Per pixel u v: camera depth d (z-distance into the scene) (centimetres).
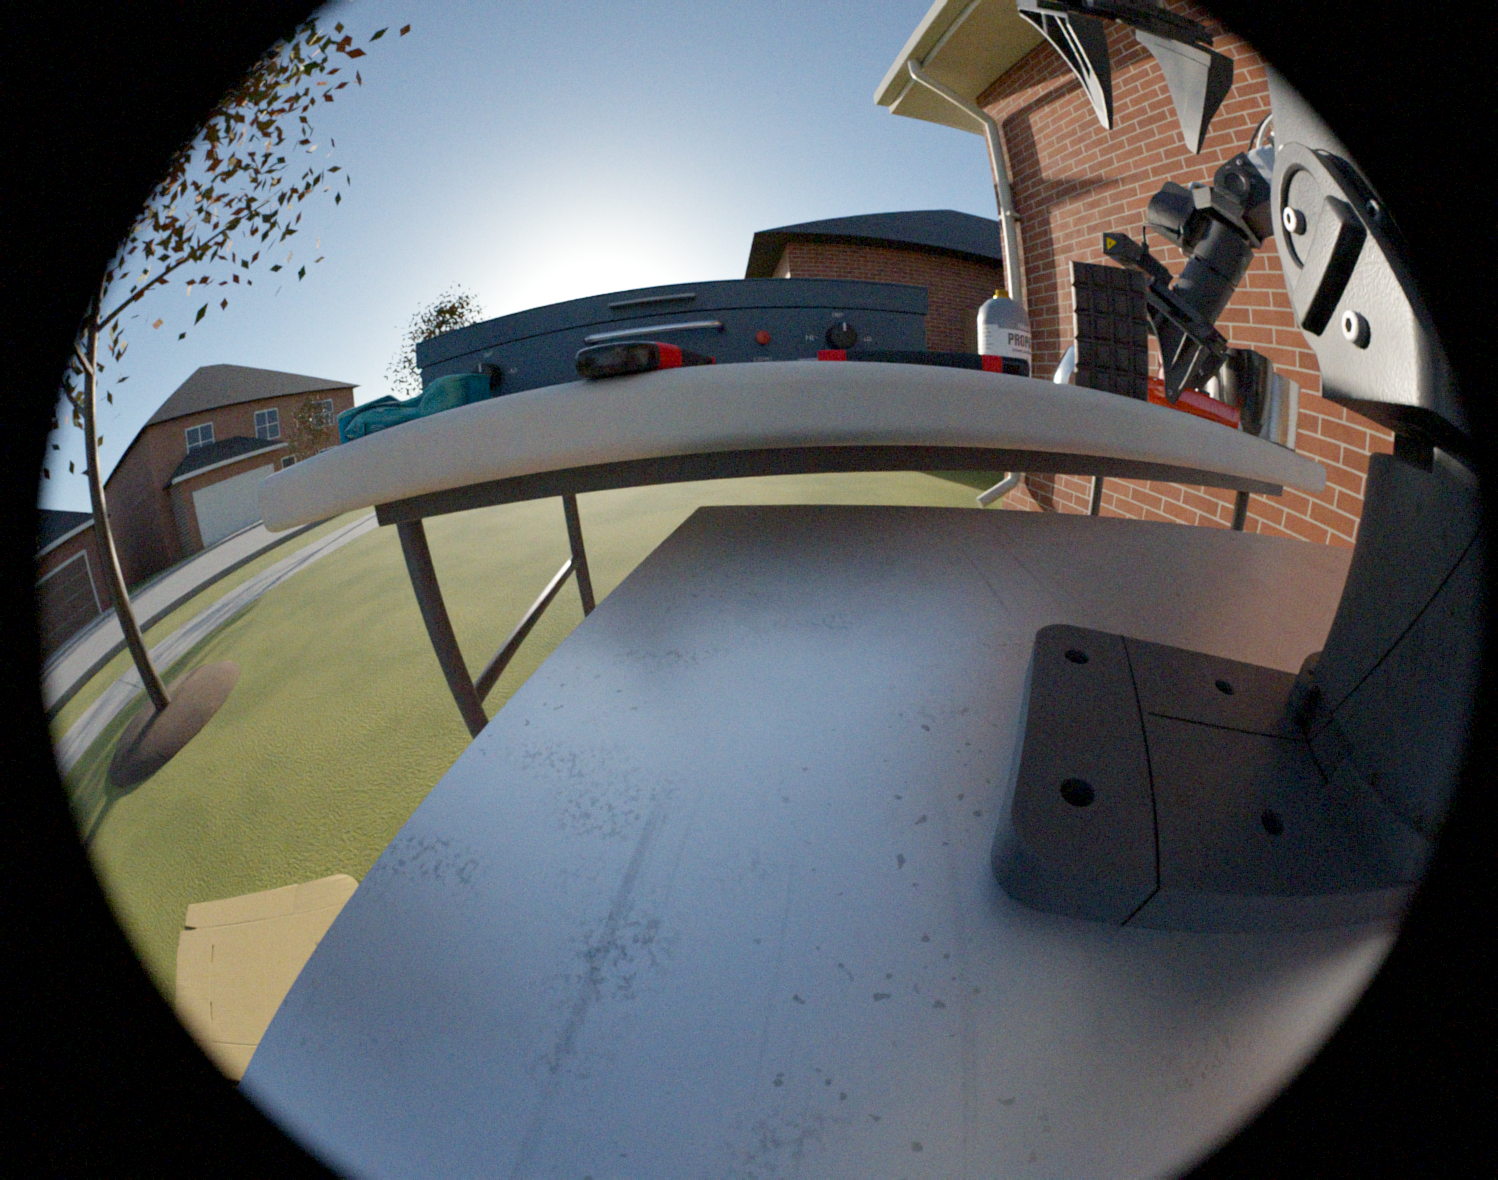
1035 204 156.2
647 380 20.0
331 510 19.9
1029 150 137.4
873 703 9.0
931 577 14.7
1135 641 8.2
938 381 20.9
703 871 5.6
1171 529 19.6
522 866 5.3
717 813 6.6
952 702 8.7
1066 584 13.5
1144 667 7.2
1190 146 7.9
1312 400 52.9
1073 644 8.4
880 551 17.2
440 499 25.3
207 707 76.8
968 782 6.7
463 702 35.3
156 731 49.3
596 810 6.6
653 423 20.7
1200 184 15.7
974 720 8.1
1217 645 8.8
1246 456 23.7
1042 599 12.7
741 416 20.9
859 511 22.7
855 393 20.9
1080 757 5.5
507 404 19.5
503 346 35.1
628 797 6.9
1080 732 6.0
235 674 103.5
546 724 8.6
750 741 8.1
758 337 37.0
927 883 5.1
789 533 19.7
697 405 20.5
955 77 132.7
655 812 6.6
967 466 27.9
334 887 45.5
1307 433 58.7
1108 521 20.8
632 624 12.6
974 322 427.2
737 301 36.1
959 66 120.1
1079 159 109.6
